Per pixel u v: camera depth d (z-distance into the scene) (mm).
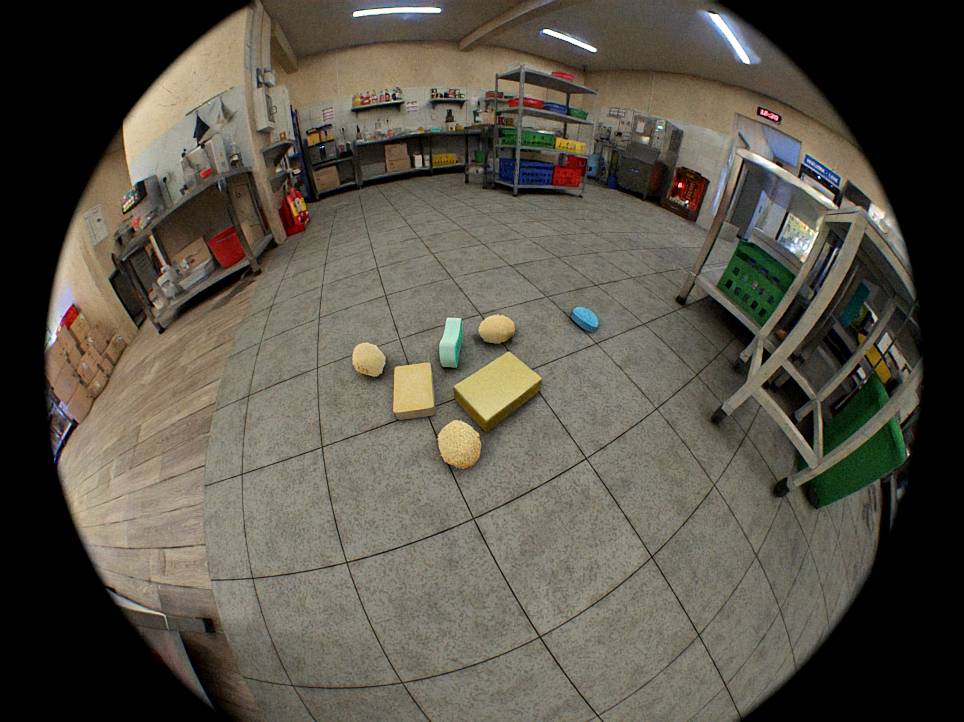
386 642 277
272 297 1032
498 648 285
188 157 487
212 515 365
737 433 564
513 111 1664
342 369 722
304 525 420
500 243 1334
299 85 1524
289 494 461
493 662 263
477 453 521
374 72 1942
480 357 760
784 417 369
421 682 220
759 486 433
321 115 2175
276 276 1196
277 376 696
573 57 2148
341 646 249
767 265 562
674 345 823
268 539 376
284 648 200
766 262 561
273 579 314
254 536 370
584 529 447
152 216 450
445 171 3906
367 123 2671
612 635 279
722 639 174
